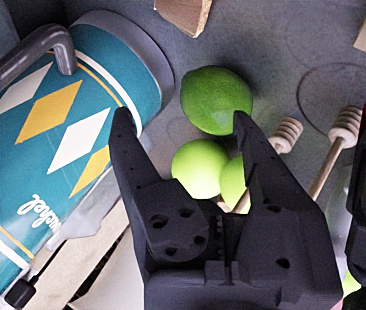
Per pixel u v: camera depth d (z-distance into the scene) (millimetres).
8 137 284
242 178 354
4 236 274
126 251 531
